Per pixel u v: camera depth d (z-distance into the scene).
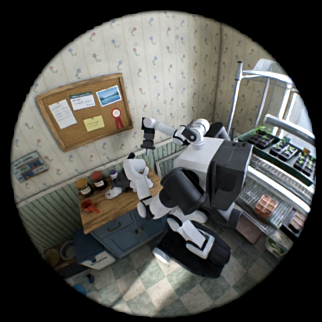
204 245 1.261
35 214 0.980
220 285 1.097
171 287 1.132
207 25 0.918
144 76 0.926
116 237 1.084
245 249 1.318
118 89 0.874
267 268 1.119
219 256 1.029
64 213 1.143
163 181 0.456
